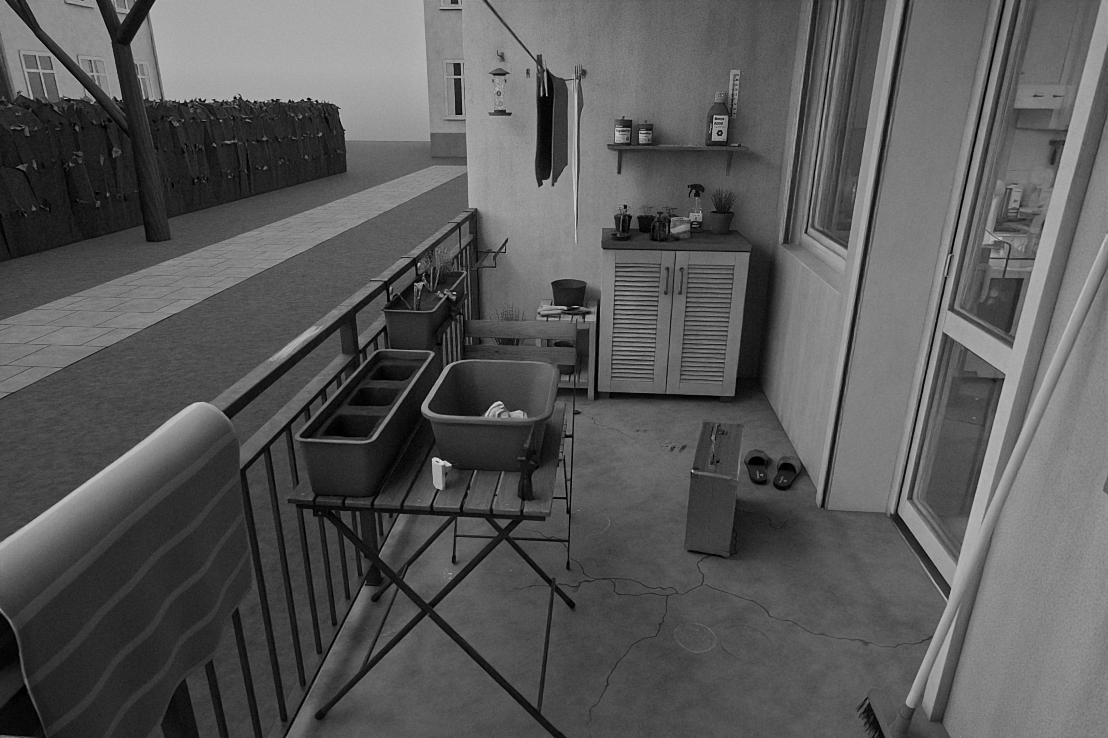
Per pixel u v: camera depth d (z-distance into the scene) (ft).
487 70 12.343
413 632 7.219
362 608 7.556
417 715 6.243
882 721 5.818
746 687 6.567
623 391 12.774
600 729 6.116
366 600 7.678
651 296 12.145
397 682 6.596
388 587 7.550
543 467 5.635
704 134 12.442
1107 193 4.381
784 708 6.341
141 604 3.538
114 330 16.567
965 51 7.398
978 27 7.311
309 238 27.828
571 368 12.976
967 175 7.701
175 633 3.853
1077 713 4.496
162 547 3.747
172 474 3.831
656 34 11.934
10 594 2.812
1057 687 4.696
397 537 8.792
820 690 6.539
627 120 12.061
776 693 6.502
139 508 3.549
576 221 11.489
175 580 3.848
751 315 13.540
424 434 6.173
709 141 12.228
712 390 12.633
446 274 8.997
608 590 7.861
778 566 8.289
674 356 12.459
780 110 12.207
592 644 7.076
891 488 9.214
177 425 4.097
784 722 6.198
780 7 11.648
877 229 8.111
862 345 8.612
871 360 8.671
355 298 7.077
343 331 6.848
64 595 3.029
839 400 9.007
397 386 6.128
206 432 4.193
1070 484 4.634
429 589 7.858
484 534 8.865
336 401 5.727
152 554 3.665
